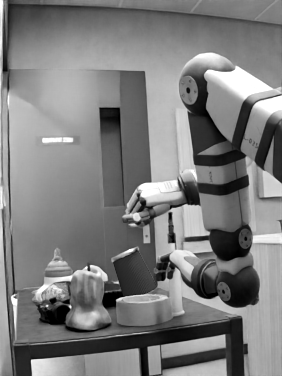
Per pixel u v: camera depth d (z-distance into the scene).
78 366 2.444
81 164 2.954
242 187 0.645
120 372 2.878
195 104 0.614
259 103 0.535
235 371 0.857
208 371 2.975
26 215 2.822
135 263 1.039
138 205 0.780
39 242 2.827
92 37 3.223
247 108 0.541
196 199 0.790
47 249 2.836
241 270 0.661
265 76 3.602
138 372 2.911
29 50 3.083
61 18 3.172
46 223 2.852
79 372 2.445
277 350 2.000
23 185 2.835
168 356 3.135
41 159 2.884
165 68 3.357
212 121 0.621
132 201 0.799
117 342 0.801
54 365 2.346
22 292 1.440
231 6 3.358
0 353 1.162
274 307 2.034
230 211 0.637
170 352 3.142
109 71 3.073
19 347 0.750
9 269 2.804
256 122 0.536
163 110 3.316
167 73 3.357
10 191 2.809
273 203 3.497
